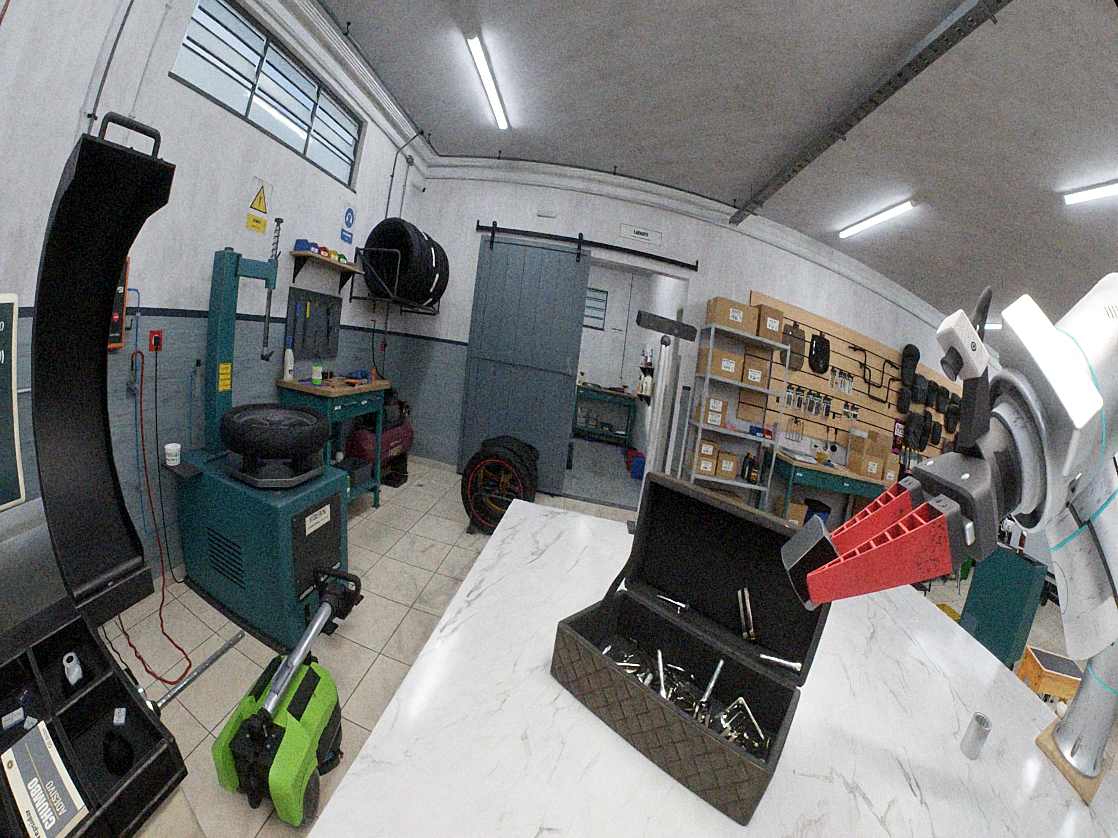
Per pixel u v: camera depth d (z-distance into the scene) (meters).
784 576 0.411
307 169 2.159
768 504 4.153
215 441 1.550
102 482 0.489
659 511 0.557
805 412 3.961
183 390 1.444
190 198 1.245
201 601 1.396
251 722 0.737
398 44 2.097
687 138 2.811
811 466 3.313
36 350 0.270
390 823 0.237
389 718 0.343
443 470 4.463
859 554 0.176
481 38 2.073
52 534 0.288
